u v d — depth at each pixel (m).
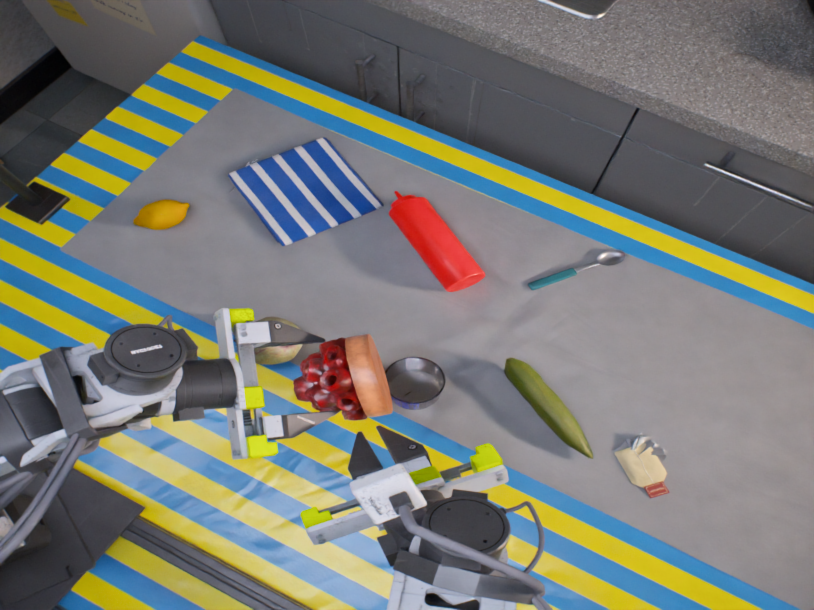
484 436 1.024
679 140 1.165
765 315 1.087
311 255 1.126
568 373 1.054
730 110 1.029
